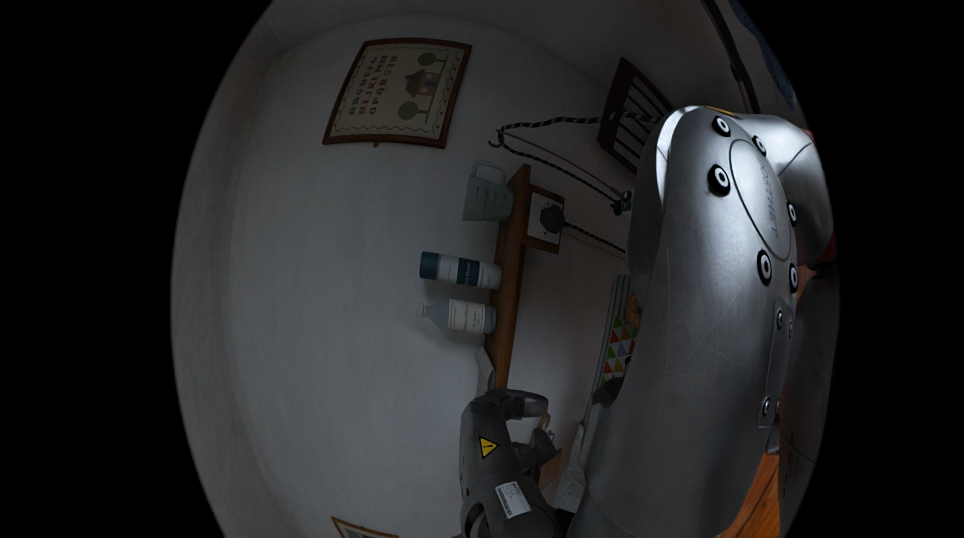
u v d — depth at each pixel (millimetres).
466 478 115
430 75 427
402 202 490
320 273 429
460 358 610
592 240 682
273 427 366
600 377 528
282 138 259
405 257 517
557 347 715
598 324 765
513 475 101
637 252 63
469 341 611
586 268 706
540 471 136
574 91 585
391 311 525
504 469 111
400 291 526
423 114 452
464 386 628
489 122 523
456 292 578
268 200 288
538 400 212
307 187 363
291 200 342
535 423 742
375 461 561
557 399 756
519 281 612
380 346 527
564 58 543
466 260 482
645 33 257
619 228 736
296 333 412
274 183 288
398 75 391
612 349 496
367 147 421
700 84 270
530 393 220
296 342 414
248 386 294
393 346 540
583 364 771
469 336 609
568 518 74
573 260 683
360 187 438
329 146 367
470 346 615
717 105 274
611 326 511
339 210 425
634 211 61
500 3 333
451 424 634
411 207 501
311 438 456
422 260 438
